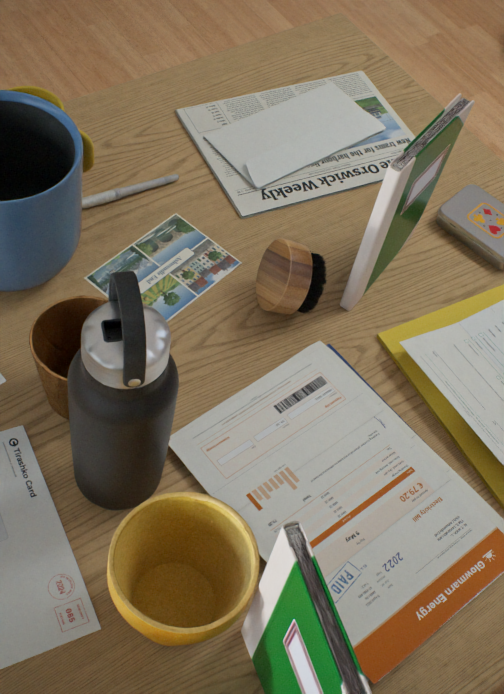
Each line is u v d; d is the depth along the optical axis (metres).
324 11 2.656
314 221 1.136
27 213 0.887
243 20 2.578
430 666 0.836
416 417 0.990
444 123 0.944
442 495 0.930
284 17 2.613
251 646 0.805
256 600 0.759
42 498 0.876
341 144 1.205
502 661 0.849
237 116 1.218
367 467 0.937
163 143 1.177
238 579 0.786
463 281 1.113
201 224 1.107
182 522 0.808
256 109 1.232
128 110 1.204
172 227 1.096
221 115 1.215
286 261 0.988
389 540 0.893
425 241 1.143
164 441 0.799
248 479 0.910
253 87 1.265
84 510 0.876
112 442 0.758
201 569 0.849
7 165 1.028
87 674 0.790
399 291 1.090
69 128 0.943
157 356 0.704
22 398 0.936
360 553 0.881
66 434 0.919
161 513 0.791
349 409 0.974
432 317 1.066
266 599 0.730
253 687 0.804
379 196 0.923
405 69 2.554
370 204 1.167
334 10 2.666
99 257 1.055
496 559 0.898
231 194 1.135
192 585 0.845
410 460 0.948
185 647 0.815
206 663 0.810
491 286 1.115
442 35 2.670
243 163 1.161
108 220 1.090
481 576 0.885
